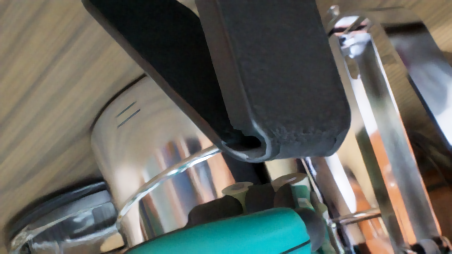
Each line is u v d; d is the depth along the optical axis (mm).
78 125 287
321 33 185
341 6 278
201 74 188
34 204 343
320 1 268
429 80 219
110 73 260
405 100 400
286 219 172
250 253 166
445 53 359
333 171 254
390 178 239
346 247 244
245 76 163
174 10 215
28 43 226
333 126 176
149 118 265
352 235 246
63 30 227
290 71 173
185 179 255
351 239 245
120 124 273
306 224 175
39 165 307
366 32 247
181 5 221
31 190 327
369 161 235
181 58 191
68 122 282
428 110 213
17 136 277
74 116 279
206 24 168
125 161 271
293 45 177
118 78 266
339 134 177
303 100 172
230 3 168
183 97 175
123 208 274
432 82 219
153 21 203
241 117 162
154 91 265
